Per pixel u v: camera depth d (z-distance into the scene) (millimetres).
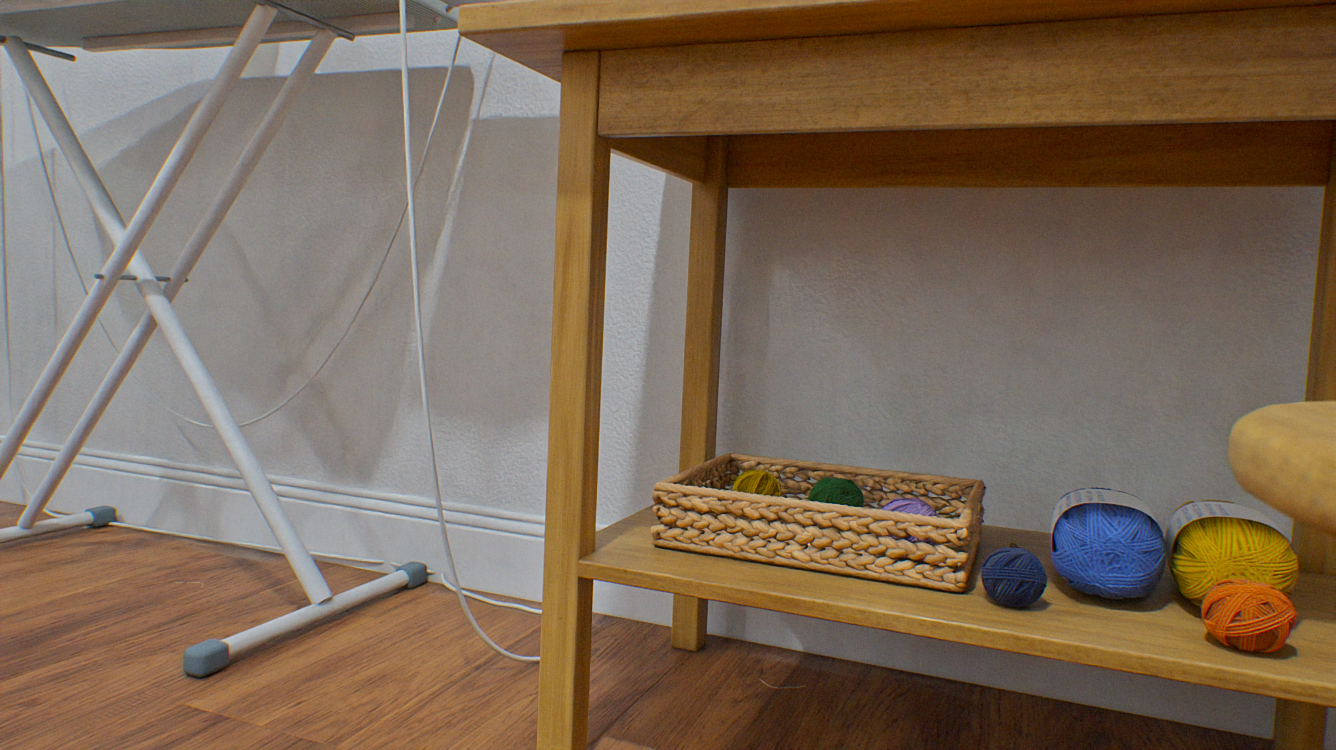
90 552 1583
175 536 1704
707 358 1231
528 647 1249
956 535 853
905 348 1222
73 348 1388
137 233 1320
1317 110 668
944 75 762
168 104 1696
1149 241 1108
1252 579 784
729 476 1172
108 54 1748
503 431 1461
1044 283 1154
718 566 911
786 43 810
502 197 1441
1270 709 1072
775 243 1281
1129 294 1119
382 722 1016
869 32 783
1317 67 666
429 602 1410
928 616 790
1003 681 1182
